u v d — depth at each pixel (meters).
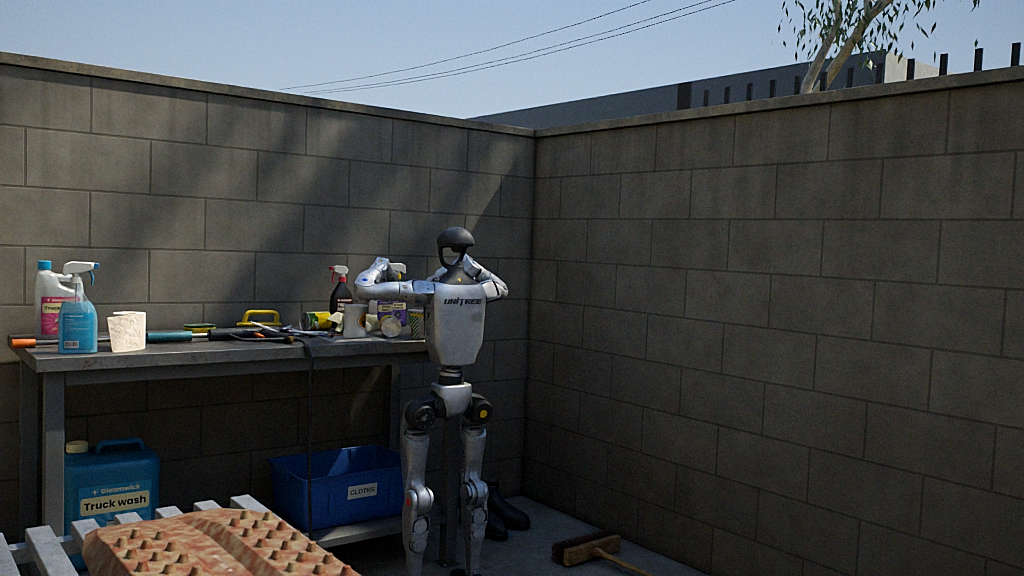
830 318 2.882
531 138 4.127
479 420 3.029
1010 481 2.429
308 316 3.223
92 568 1.342
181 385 3.187
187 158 3.142
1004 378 2.441
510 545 3.535
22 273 2.841
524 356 4.196
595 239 3.813
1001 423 2.448
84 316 2.444
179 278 3.155
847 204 2.831
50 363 2.357
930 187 2.610
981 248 2.490
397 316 3.540
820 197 2.911
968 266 2.520
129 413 3.080
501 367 4.113
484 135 3.955
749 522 3.150
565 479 3.982
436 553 3.412
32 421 2.792
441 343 2.895
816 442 2.926
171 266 3.134
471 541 3.060
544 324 4.103
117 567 1.277
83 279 2.956
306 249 3.454
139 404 3.099
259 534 1.415
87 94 2.923
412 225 3.752
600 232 3.787
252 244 3.315
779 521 3.046
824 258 2.900
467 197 3.921
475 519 3.048
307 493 3.007
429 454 3.892
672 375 3.450
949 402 2.566
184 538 1.440
